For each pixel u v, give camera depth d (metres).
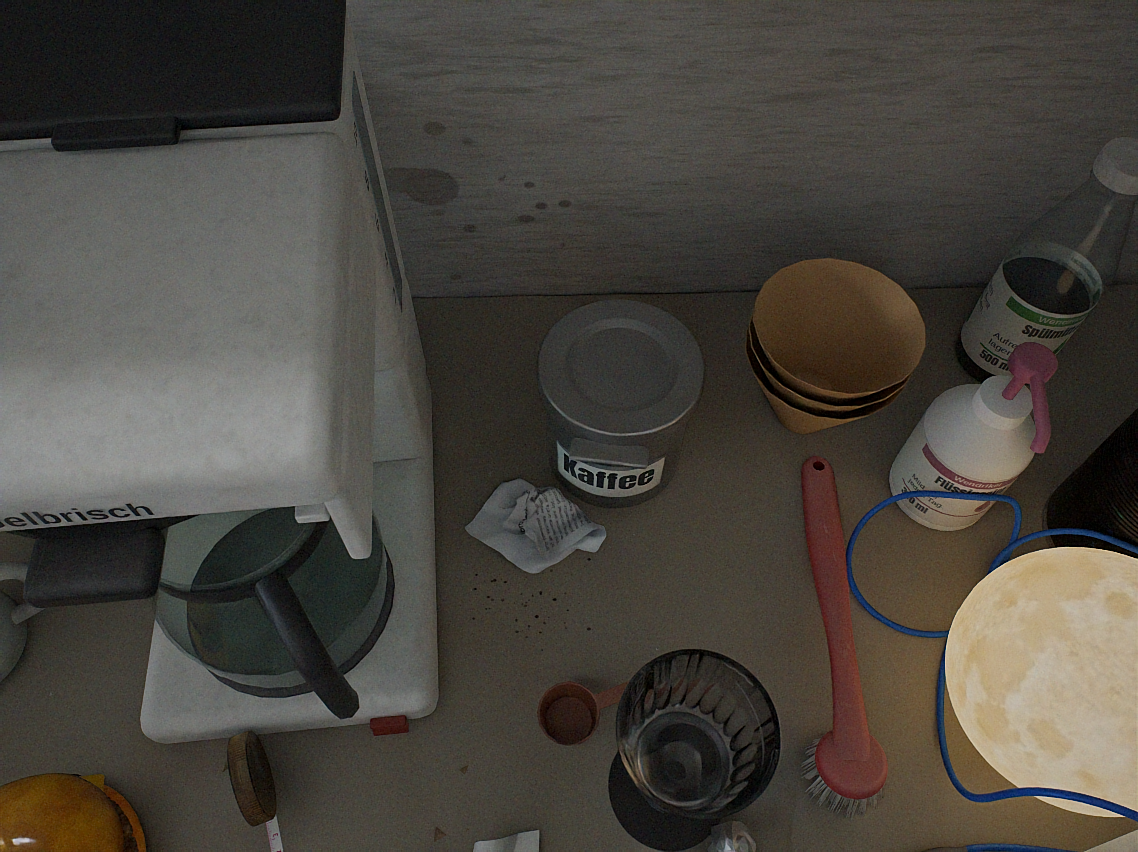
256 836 0.539
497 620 0.612
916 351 0.602
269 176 0.363
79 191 0.357
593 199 0.678
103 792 0.510
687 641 0.605
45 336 0.319
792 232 0.716
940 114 0.621
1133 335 0.748
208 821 0.543
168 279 0.334
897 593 0.625
